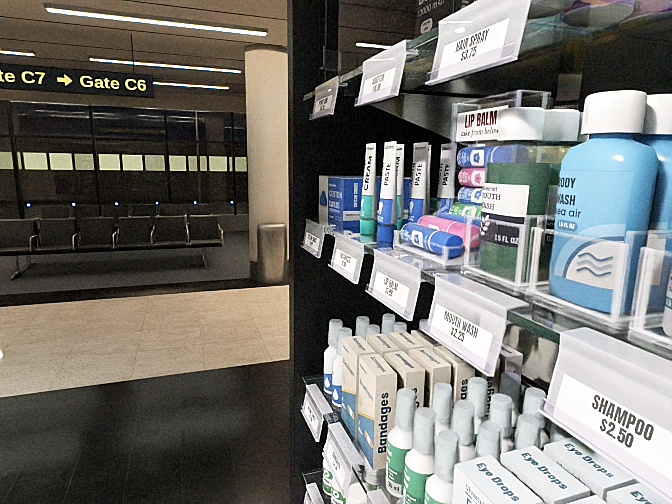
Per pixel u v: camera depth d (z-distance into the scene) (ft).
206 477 8.810
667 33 0.944
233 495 8.347
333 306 2.105
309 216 1.985
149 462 9.228
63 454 9.454
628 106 0.620
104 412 11.028
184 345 15.073
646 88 1.486
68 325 16.760
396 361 1.519
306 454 2.205
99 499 8.218
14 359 13.878
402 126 2.050
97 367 13.405
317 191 1.976
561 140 0.830
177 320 17.427
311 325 2.086
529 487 0.973
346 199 1.637
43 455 9.418
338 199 1.678
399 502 1.717
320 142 1.940
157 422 10.632
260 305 19.386
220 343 15.277
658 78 1.504
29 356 14.099
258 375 13.026
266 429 10.407
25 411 11.041
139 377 12.816
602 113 0.635
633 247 0.633
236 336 15.909
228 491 8.446
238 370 13.321
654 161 0.614
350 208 1.649
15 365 13.477
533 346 2.041
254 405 11.421
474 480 0.960
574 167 0.678
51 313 18.036
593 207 0.649
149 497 8.278
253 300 20.070
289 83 1.911
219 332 16.259
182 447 9.718
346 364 1.686
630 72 1.549
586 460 1.036
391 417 1.453
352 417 1.645
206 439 10.006
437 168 2.148
